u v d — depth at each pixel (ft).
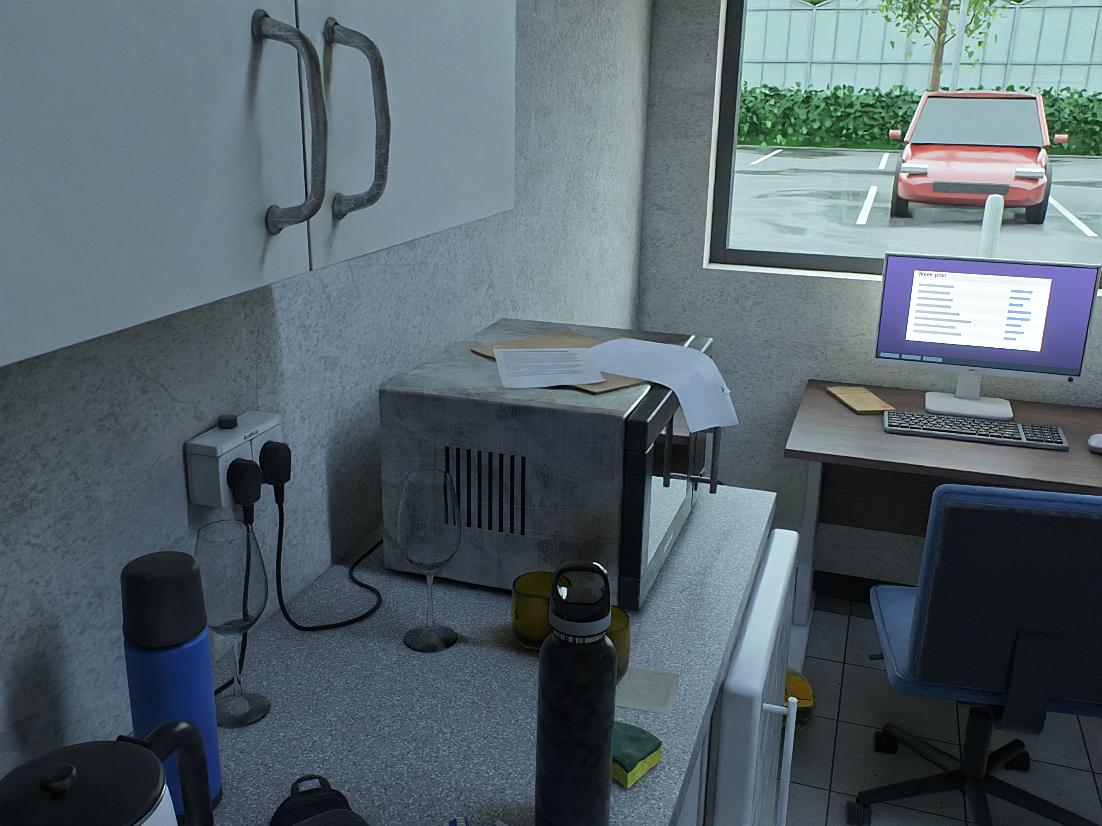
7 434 3.150
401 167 3.010
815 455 8.524
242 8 2.228
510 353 5.353
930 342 9.609
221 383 4.133
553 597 3.105
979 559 6.378
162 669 3.184
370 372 5.331
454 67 3.281
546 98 7.442
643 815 3.454
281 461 4.194
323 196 2.361
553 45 7.458
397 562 4.995
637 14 9.574
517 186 7.079
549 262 7.931
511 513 4.720
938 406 9.653
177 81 2.057
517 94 6.884
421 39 3.042
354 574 5.061
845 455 8.454
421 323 5.853
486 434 4.647
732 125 10.487
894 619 7.680
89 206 1.871
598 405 4.568
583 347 5.504
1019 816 7.958
